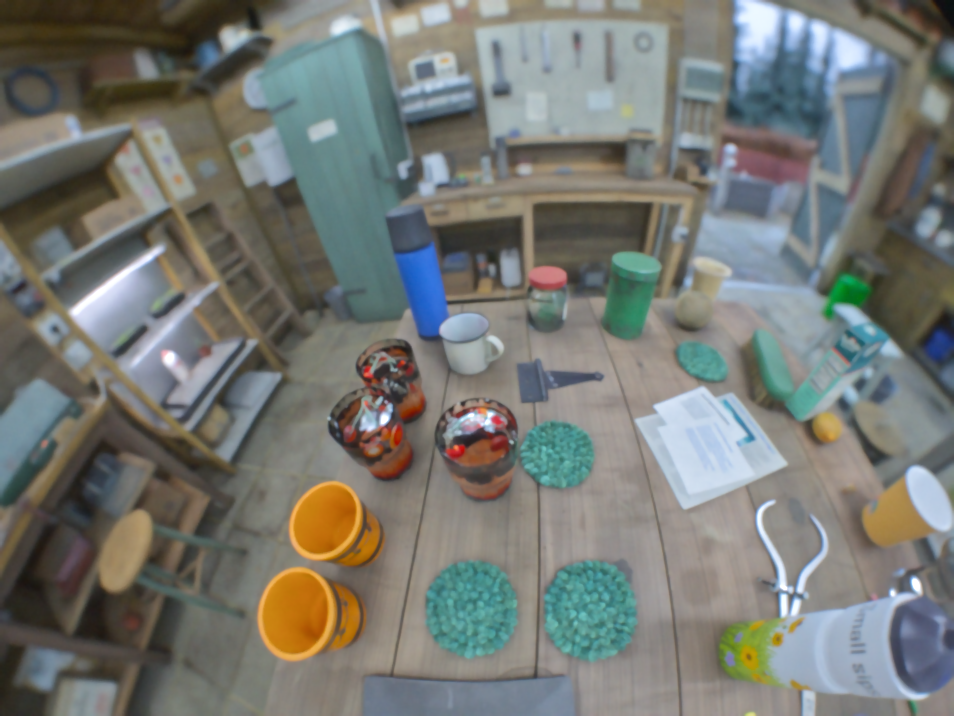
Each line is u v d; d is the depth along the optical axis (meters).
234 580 1.007
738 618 0.188
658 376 0.432
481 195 1.359
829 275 1.464
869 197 0.880
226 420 1.536
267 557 1.079
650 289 0.425
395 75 1.224
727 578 0.219
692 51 0.820
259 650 0.797
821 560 0.181
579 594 0.253
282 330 2.398
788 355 0.396
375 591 0.292
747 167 4.196
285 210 1.941
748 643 0.144
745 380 0.385
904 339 0.962
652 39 0.837
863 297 1.076
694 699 0.153
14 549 0.322
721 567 0.229
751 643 0.140
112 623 0.686
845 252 1.257
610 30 0.864
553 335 0.547
